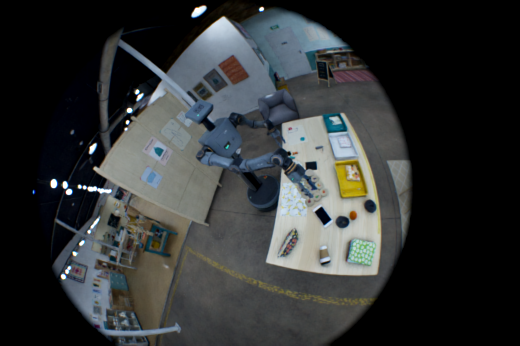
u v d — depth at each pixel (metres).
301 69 2.668
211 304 1.400
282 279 1.107
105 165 1.022
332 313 0.479
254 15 1.181
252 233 1.699
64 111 0.734
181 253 2.410
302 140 0.961
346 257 0.392
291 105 1.625
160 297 2.070
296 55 2.221
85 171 3.721
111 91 2.120
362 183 0.477
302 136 0.990
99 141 3.830
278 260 0.671
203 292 1.605
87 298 1.358
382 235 0.497
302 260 0.573
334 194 0.614
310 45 1.555
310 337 0.419
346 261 0.372
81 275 2.080
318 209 0.651
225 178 2.694
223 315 1.192
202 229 2.378
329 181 0.672
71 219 3.268
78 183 3.303
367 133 0.950
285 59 2.576
